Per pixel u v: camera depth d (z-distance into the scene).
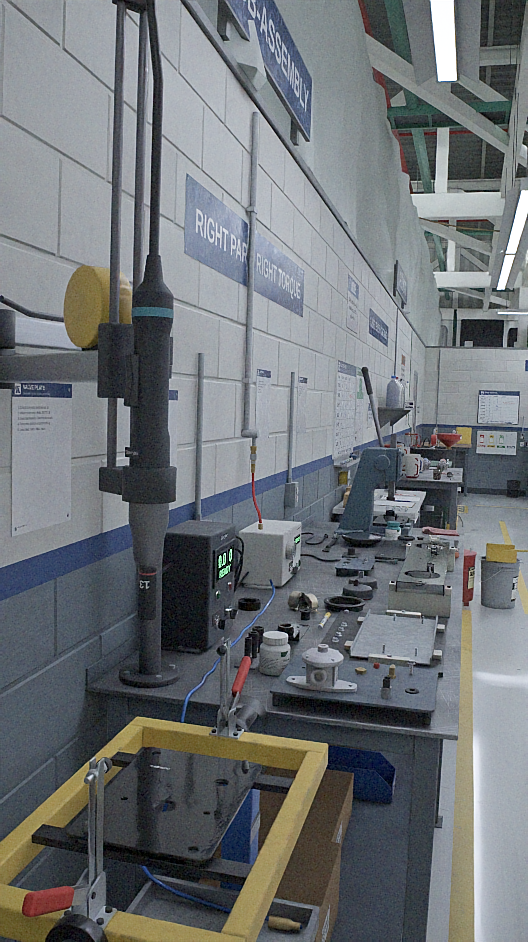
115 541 1.808
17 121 1.325
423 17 3.177
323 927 1.749
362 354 5.792
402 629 2.136
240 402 2.745
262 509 3.126
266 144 2.898
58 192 1.482
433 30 3.235
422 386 13.598
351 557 3.200
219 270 2.435
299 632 2.053
